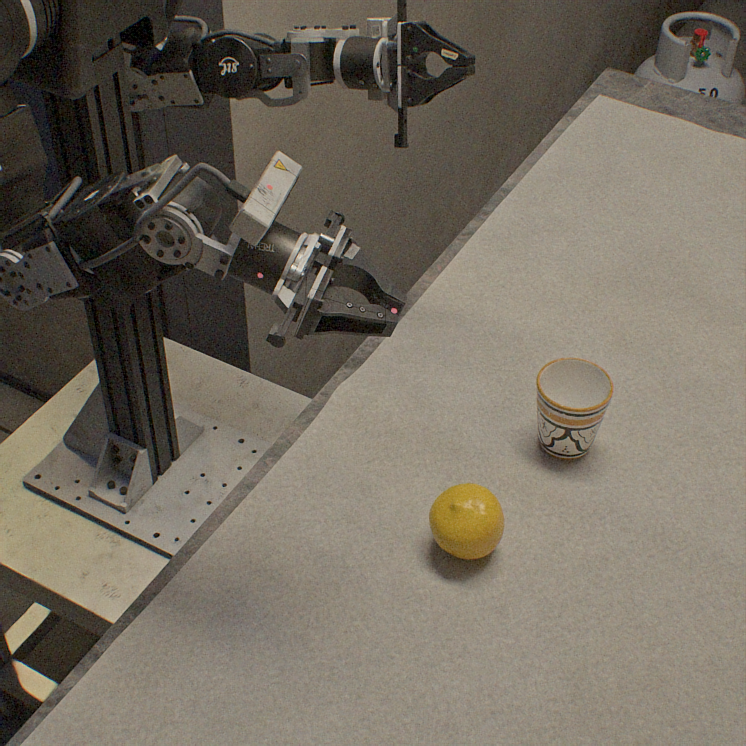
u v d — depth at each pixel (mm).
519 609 1115
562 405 1186
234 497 1213
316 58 1287
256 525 1183
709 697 1049
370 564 1146
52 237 1023
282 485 1221
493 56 2334
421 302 1439
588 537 1178
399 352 1372
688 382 1344
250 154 1676
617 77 1849
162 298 1930
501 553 1162
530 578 1141
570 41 2706
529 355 1369
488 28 2260
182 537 1492
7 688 1745
